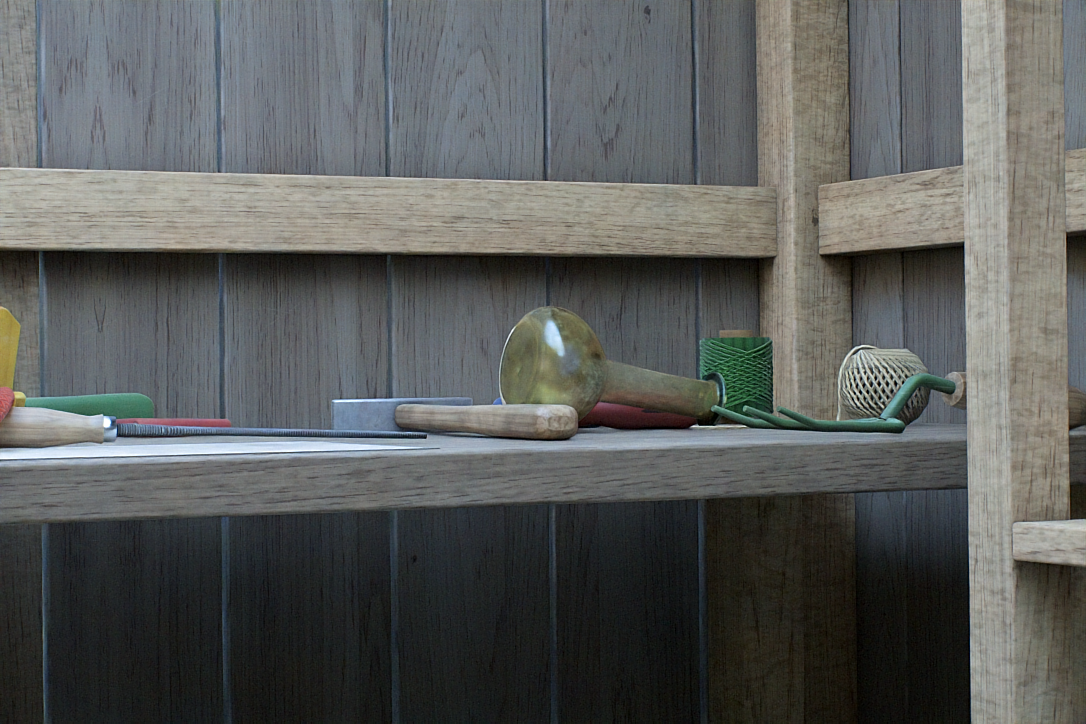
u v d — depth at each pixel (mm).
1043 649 1332
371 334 2023
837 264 2147
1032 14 1334
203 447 1474
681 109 2151
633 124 2130
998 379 1333
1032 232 1332
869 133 2129
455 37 2059
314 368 2001
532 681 2082
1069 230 1826
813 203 2137
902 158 2084
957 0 2011
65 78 1916
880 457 1503
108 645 1925
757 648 2053
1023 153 1331
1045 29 1338
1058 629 1336
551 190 2057
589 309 2110
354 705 2012
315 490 1346
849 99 2157
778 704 2061
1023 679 1326
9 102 1897
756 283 2181
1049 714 1333
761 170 2175
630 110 2129
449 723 2048
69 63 1918
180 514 1313
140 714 1935
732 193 2131
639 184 2093
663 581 2137
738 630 2053
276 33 1991
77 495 1289
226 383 1969
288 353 1992
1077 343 1874
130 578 1933
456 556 2053
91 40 1925
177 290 1953
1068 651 1339
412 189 2003
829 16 2147
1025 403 1329
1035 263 1333
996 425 1335
